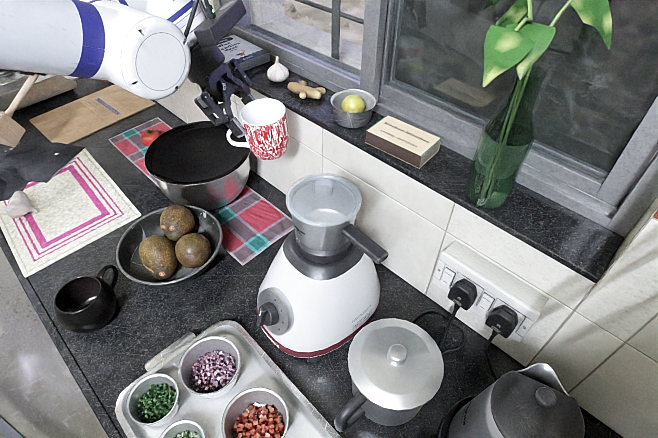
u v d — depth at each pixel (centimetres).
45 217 99.1
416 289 85.2
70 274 87.6
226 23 62.0
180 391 70.2
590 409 66.6
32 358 160.7
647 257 46.8
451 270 67.3
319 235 59.3
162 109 134.3
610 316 54.7
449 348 76.0
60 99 139.5
